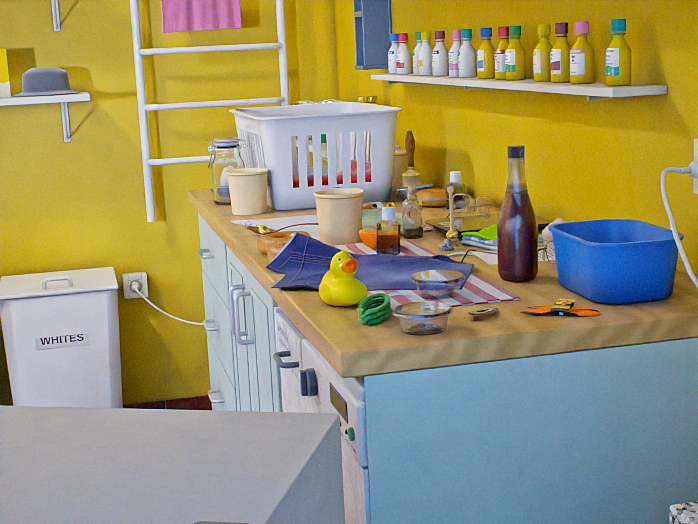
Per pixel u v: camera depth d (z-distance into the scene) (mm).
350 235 2183
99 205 3863
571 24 2128
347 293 1656
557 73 2056
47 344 3537
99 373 3596
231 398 2773
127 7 3775
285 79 3866
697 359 1554
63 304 3525
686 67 1749
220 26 3757
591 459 1541
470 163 2735
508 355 1485
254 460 1199
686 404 1562
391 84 3335
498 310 1611
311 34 3935
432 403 1471
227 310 2693
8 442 1291
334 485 1309
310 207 2690
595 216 2102
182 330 4004
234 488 1125
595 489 1550
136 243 3914
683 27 1747
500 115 2518
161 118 3863
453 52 2588
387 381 1451
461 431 1488
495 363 1483
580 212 2163
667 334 1536
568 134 2184
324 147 3362
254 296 2229
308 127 2638
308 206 2687
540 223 2219
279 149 2636
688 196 1777
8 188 3783
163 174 3896
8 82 3570
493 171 2591
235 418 1337
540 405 1509
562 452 1528
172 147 3888
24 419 1370
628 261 1590
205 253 3052
